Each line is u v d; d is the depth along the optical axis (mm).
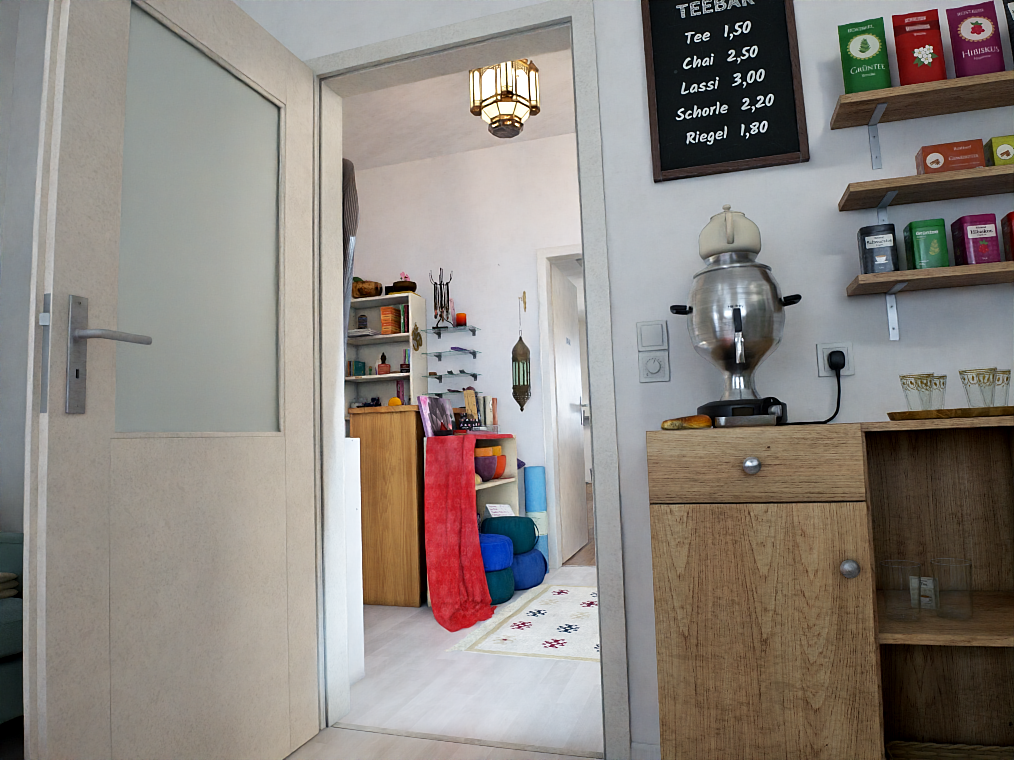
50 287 1231
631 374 1787
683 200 1781
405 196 4888
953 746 1375
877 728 1182
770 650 1250
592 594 3567
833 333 1639
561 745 1832
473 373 4474
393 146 4636
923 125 1609
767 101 1715
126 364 1404
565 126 4426
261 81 1876
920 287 1553
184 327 1571
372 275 4921
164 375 1504
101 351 1327
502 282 4597
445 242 4756
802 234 1680
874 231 1512
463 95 3972
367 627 3086
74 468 1252
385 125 4317
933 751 1387
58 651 1190
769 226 1707
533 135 4545
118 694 1304
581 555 4760
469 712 2081
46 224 1248
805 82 1705
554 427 4451
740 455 1296
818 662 1222
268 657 1754
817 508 1245
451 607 3249
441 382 4676
